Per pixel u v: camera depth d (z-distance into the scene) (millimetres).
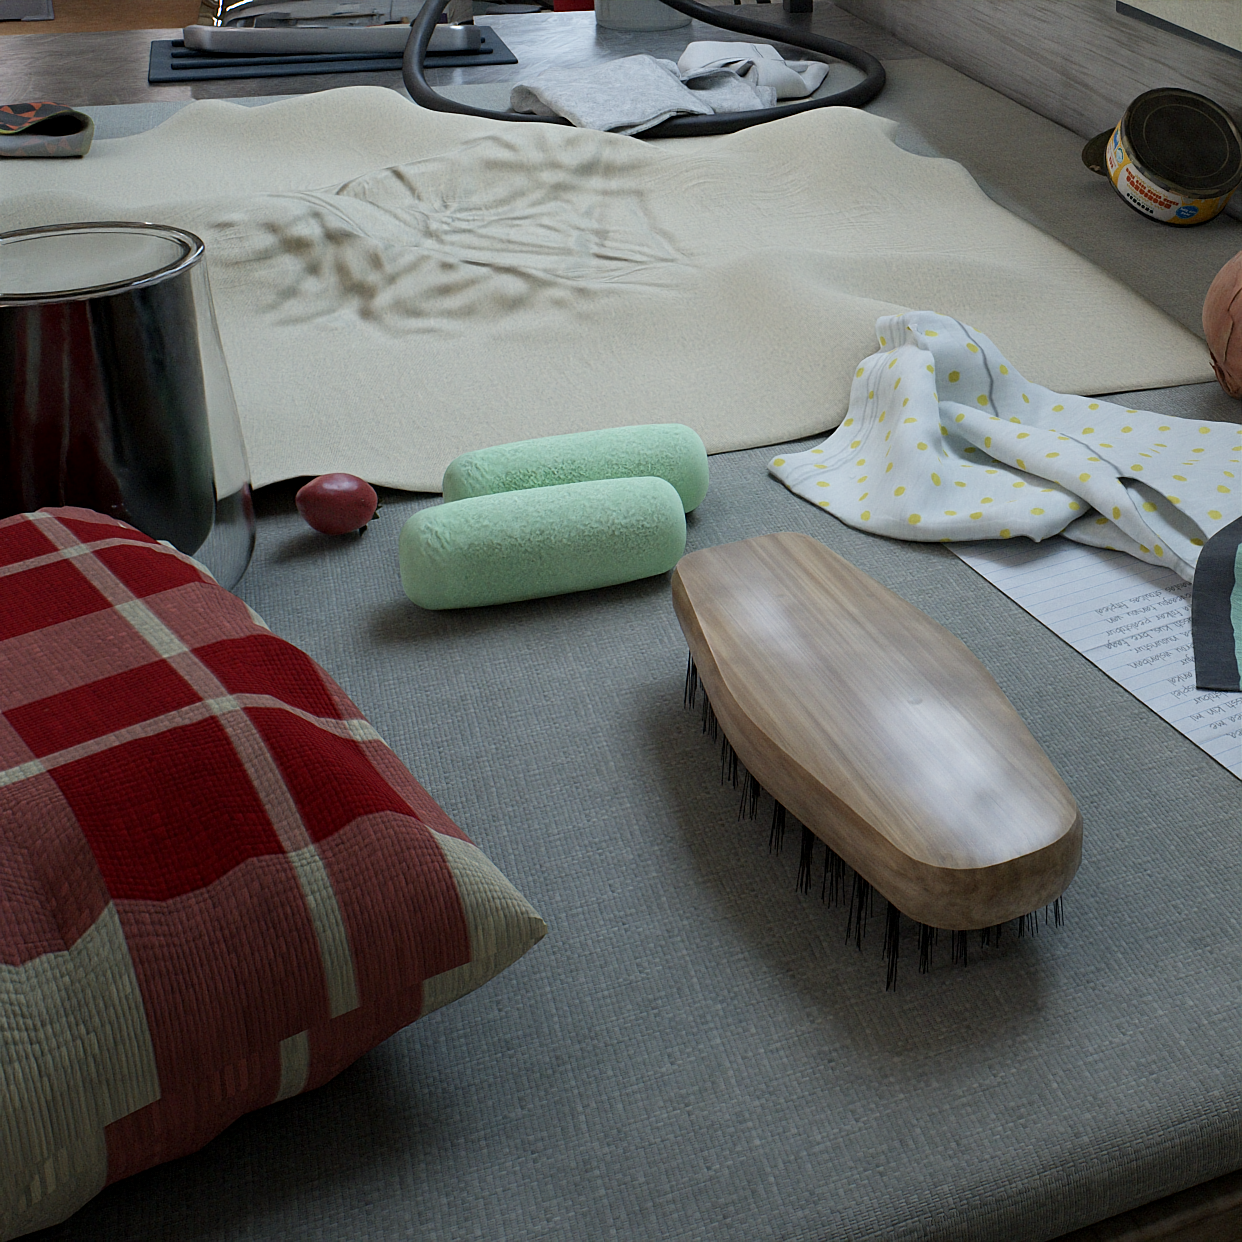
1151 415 723
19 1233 322
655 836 469
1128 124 1007
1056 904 437
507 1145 369
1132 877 460
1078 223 1022
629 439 627
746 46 1346
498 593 568
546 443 619
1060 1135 377
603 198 1024
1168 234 1008
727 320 819
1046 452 660
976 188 1068
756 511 654
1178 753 514
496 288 829
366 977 355
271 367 765
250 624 402
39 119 1096
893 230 992
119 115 1180
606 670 546
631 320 810
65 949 324
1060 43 1266
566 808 479
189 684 375
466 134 1064
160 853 340
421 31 1254
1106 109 1210
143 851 338
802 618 497
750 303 816
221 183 1032
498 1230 349
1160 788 498
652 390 757
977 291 875
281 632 560
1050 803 419
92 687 373
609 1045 397
